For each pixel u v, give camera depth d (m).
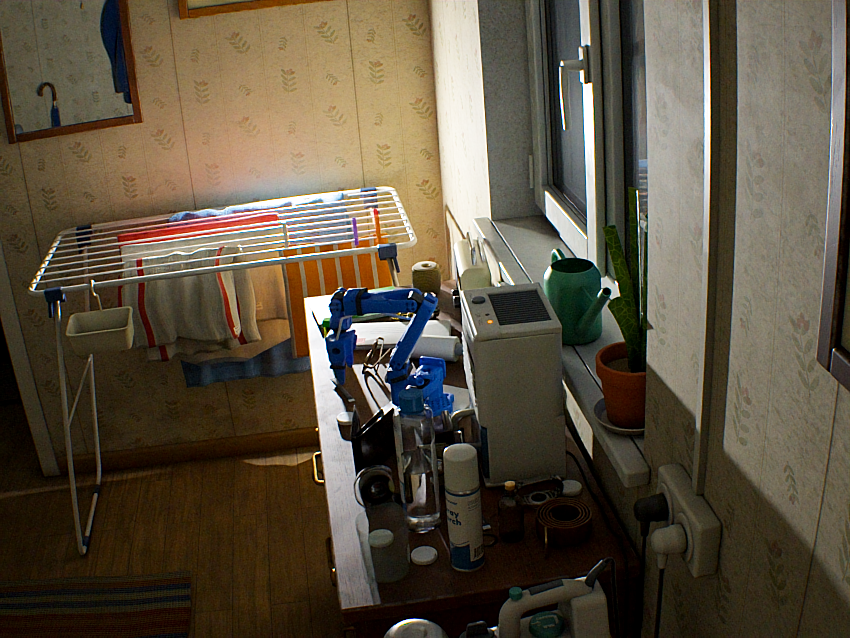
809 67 0.825
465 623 1.509
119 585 2.849
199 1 2.896
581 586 1.268
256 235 2.856
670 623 1.421
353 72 3.066
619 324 1.484
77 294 3.211
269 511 3.192
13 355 3.244
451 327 2.312
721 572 1.196
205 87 3.014
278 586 2.840
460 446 1.466
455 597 1.467
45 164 3.024
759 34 0.910
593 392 1.663
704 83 1.066
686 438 1.281
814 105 0.829
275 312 2.942
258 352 3.036
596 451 1.749
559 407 1.662
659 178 1.258
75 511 2.889
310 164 3.163
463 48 2.515
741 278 1.047
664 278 1.293
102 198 3.099
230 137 3.089
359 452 1.741
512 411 1.651
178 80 2.991
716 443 1.176
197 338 2.812
